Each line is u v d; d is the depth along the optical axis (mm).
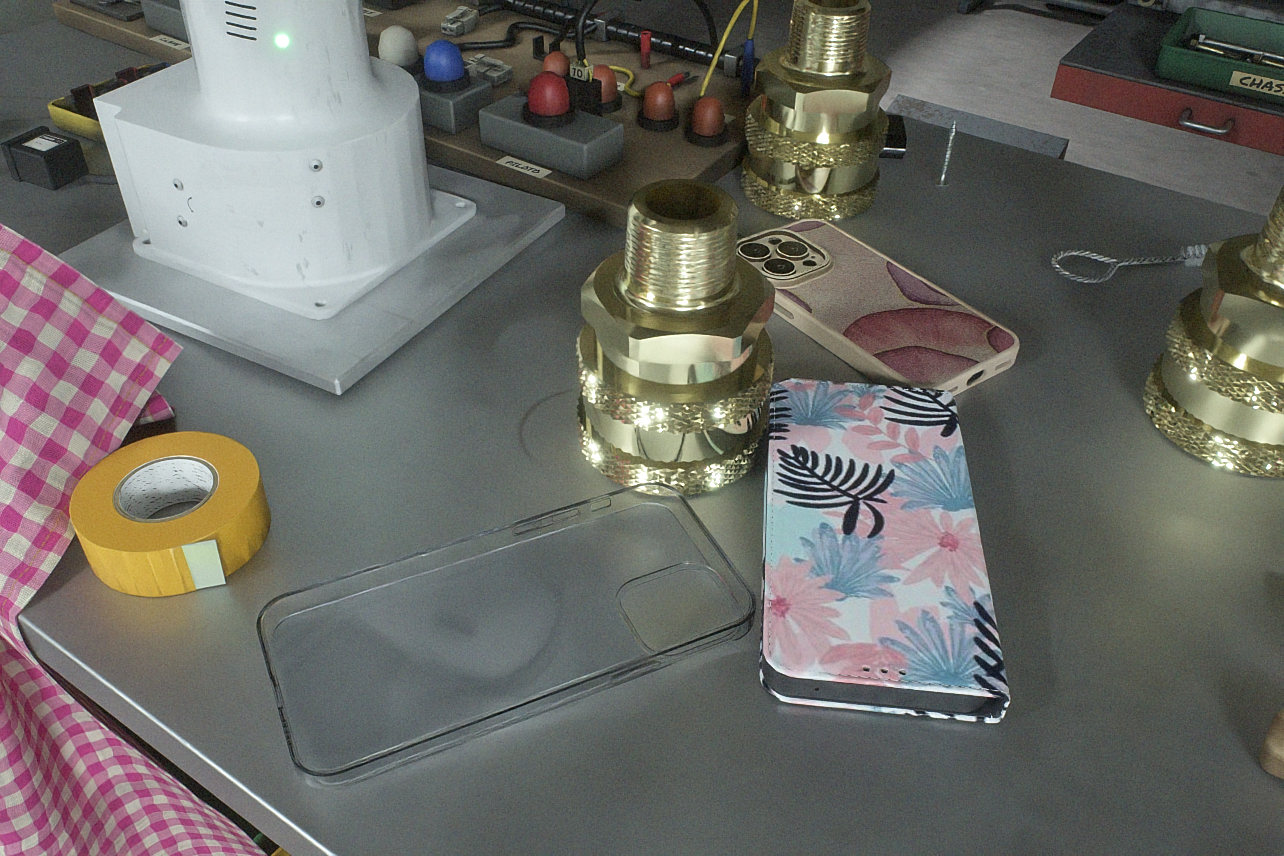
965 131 2373
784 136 603
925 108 2434
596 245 604
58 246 588
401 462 461
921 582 394
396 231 547
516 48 784
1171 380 480
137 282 544
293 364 496
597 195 617
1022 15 3466
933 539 411
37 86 748
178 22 771
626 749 356
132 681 372
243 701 367
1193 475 468
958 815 341
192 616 394
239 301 533
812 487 431
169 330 531
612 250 600
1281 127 1557
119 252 565
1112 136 2783
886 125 618
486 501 444
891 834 336
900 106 2451
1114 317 561
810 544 407
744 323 410
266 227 515
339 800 340
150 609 396
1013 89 3002
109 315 422
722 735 361
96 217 613
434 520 435
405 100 538
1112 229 633
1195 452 473
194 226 531
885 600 387
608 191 621
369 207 527
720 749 357
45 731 502
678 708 369
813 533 412
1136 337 548
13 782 471
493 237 587
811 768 353
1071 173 687
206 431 474
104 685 372
